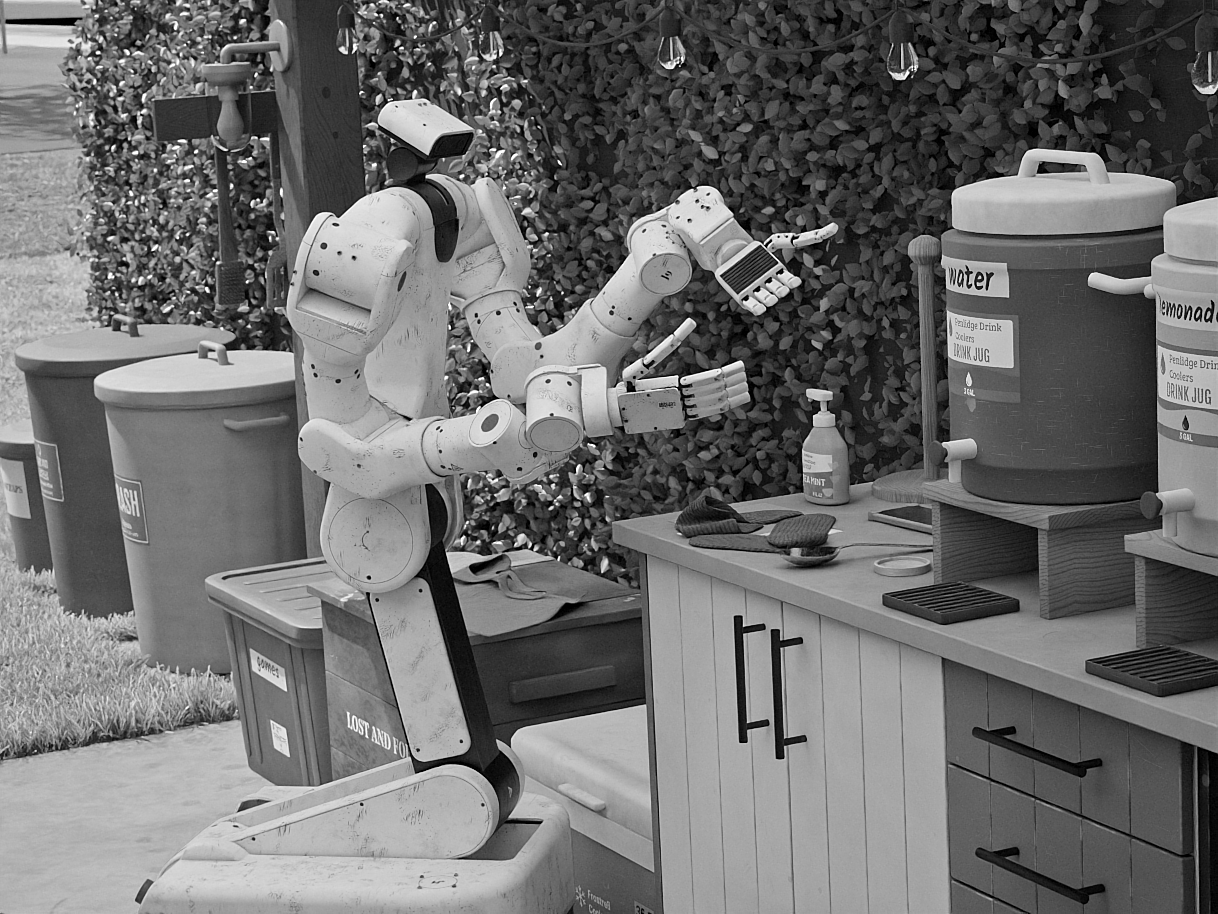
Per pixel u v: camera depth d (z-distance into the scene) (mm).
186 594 6984
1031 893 3357
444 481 4392
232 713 6625
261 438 6918
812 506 4127
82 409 7476
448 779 4288
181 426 6879
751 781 3912
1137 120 4467
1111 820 3201
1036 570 3668
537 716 5144
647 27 5822
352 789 4494
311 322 4037
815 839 3780
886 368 5210
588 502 6245
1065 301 3372
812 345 5424
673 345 3883
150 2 8414
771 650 3729
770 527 3996
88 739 6492
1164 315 3130
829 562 3770
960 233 3482
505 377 4335
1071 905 3289
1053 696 3269
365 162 7142
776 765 3846
